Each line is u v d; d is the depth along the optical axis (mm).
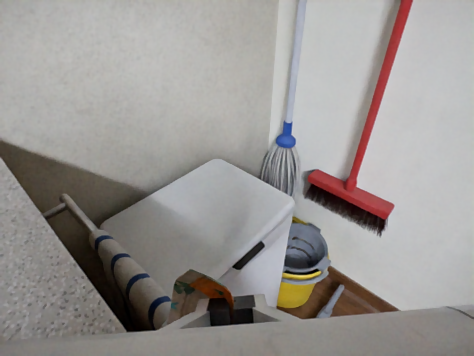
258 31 839
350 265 1143
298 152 1066
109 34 545
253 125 1022
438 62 648
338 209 957
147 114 684
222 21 728
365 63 760
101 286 811
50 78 505
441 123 700
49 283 249
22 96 485
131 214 690
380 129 813
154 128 716
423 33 643
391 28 682
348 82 816
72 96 544
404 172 821
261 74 934
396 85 732
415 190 822
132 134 677
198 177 801
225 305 125
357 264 1114
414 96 714
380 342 71
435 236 842
